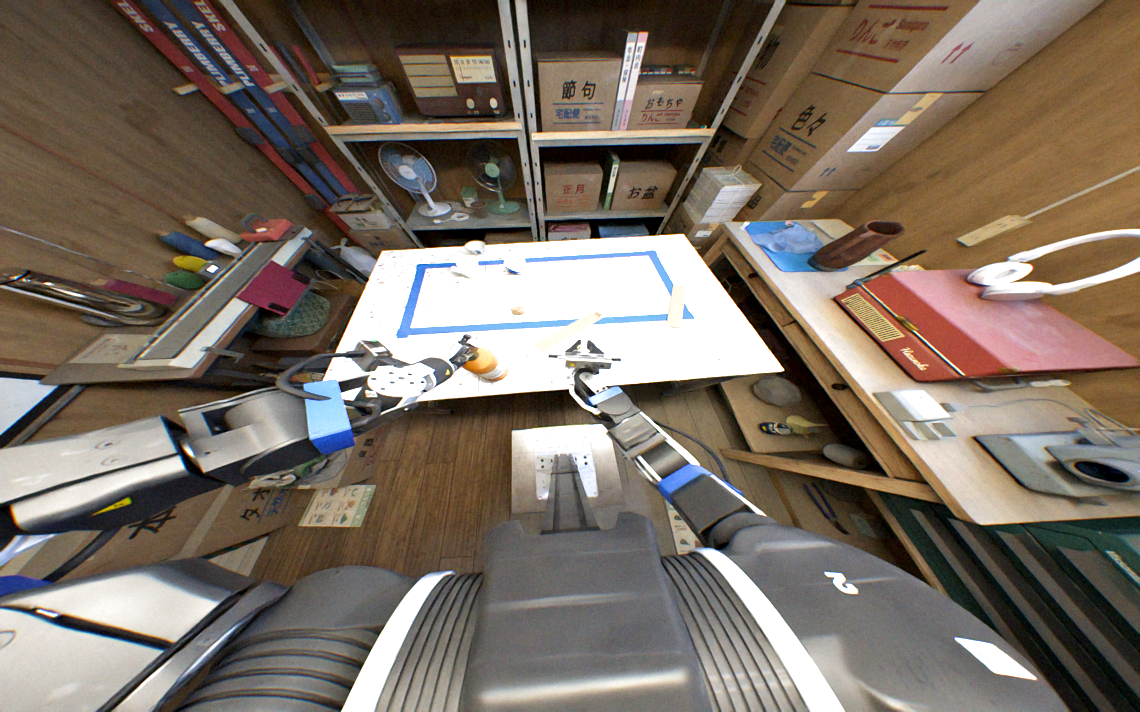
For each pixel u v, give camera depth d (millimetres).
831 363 649
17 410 661
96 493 116
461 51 889
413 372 269
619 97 962
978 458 497
